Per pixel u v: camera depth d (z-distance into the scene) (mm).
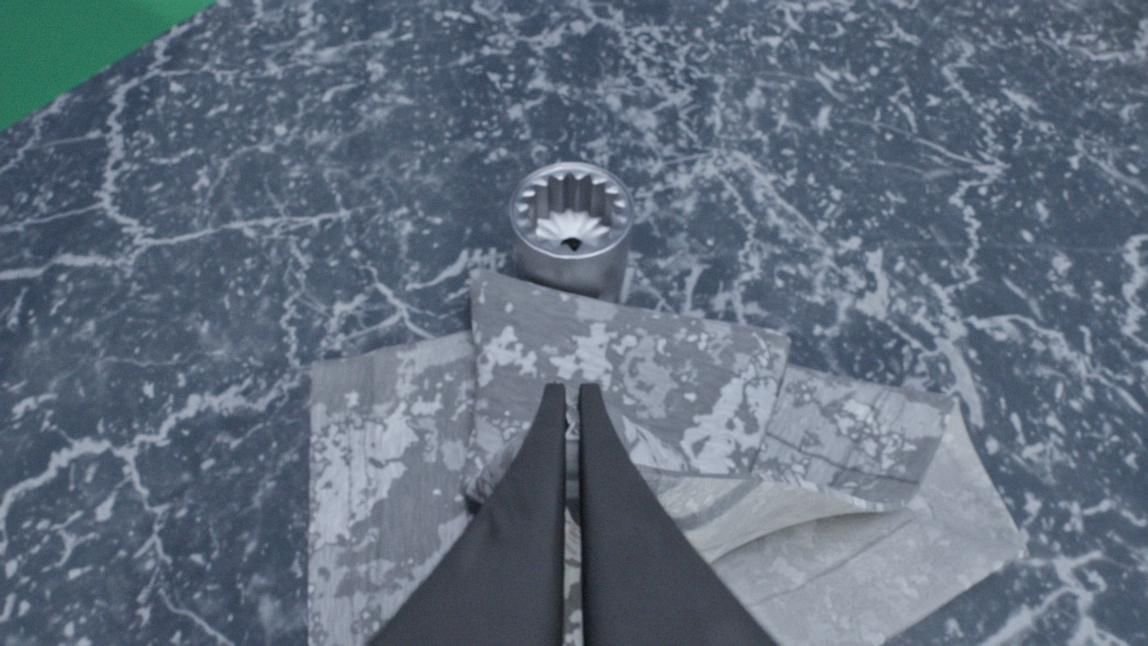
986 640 181
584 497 73
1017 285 247
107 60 321
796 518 156
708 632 51
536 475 76
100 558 192
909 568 167
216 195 271
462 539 64
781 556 179
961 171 279
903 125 295
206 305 241
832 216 265
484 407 195
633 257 254
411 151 285
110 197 270
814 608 164
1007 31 334
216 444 212
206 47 325
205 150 285
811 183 275
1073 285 247
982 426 216
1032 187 275
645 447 138
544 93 306
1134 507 201
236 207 267
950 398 199
